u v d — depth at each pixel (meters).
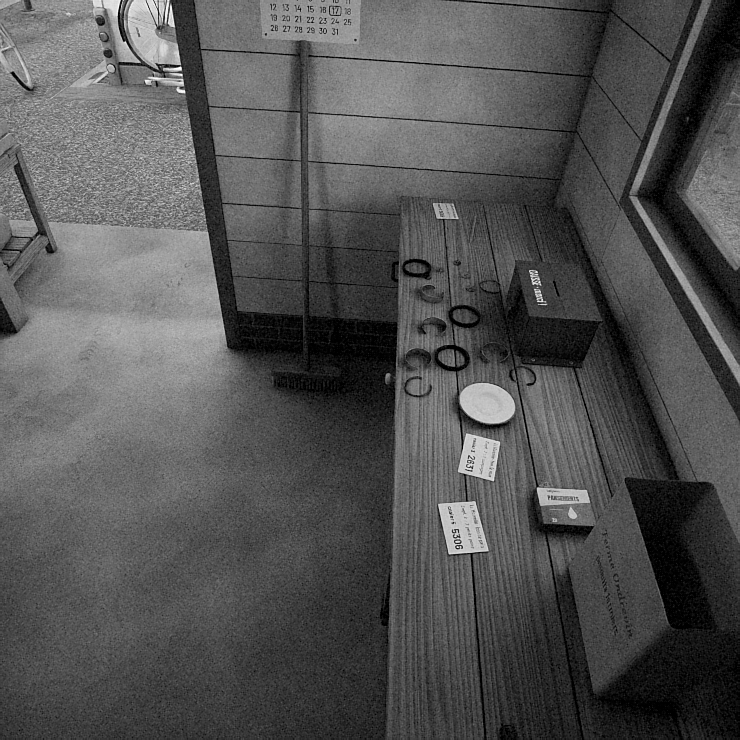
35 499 1.997
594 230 1.637
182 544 1.905
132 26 4.828
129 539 1.907
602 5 1.608
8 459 2.113
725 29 1.130
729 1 1.096
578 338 1.284
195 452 2.183
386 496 1.967
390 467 1.813
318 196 2.078
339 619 1.751
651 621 0.666
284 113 1.874
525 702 0.798
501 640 0.860
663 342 1.200
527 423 1.183
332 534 1.961
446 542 0.973
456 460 1.105
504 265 1.612
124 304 2.814
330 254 2.250
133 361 2.526
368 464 2.184
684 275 1.147
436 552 0.962
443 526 0.995
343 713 1.562
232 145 1.959
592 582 0.847
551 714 0.788
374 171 2.000
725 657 0.680
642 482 0.778
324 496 2.071
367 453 2.222
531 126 1.862
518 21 1.651
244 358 2.575
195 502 2.024
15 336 2.606
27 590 1.760
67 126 4.386
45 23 6.533
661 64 1.280
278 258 2.275
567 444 1.147
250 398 2.401
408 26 1.676
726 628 0.714
